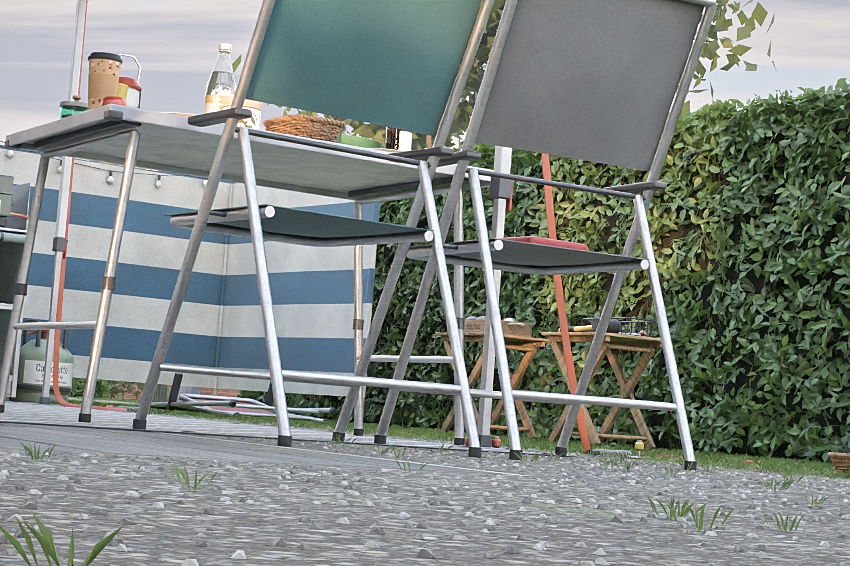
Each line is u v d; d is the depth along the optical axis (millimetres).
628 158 3712
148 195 8906
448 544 960
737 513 1634
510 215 7913
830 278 6277
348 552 857
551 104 3558
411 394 8488
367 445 3609
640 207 3732
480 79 26696
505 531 1111
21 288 4211
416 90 3414
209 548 821
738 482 2753
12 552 716
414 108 3433
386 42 3317
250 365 8842
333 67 3283
